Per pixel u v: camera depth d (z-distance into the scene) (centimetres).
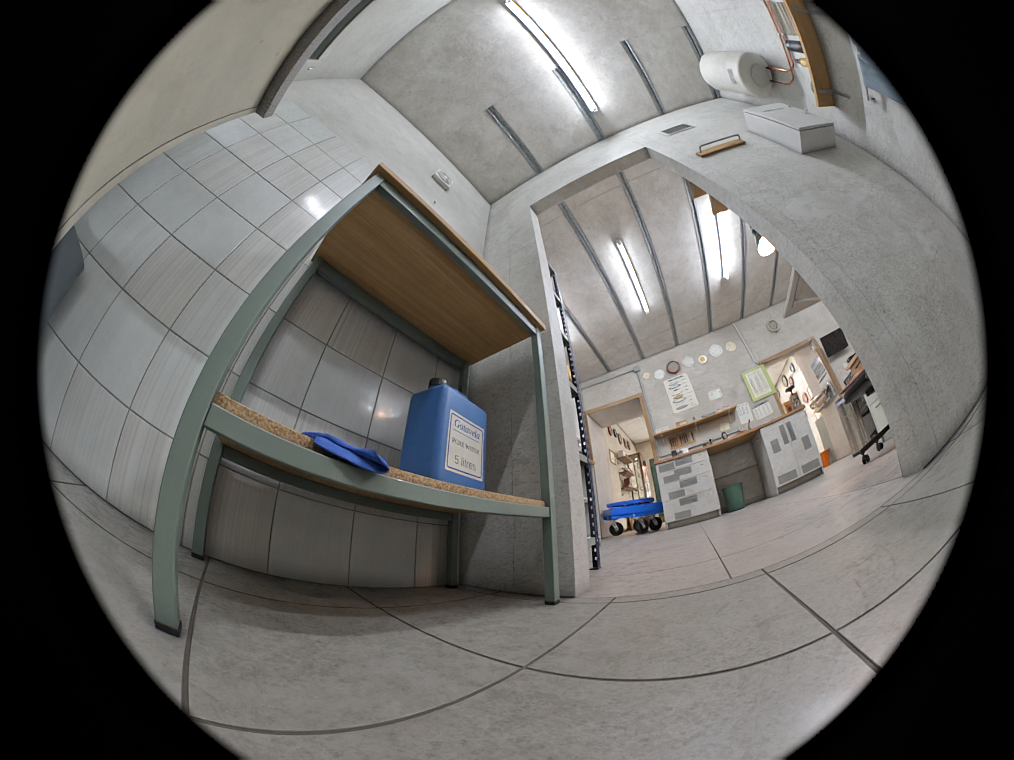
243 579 20.3
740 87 60.1
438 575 63.0
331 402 59.1
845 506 27.4
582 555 58.0
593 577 69.8
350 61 74.4
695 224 223.9
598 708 8.8
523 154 183.5
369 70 101.3
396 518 61.9
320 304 63.7
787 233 49.6
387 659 16.1
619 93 128.5
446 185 154.5
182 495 8.9
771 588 18.1
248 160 41.7
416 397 61.4
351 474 25.6
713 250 247.2
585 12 67.9
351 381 66.3
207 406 13.8
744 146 72.2
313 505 45.1
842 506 29.2
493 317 87.0
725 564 41.7
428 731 6.0
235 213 40.4
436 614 35.8
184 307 28.2
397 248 63.8
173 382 24.3
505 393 95.3
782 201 52.8
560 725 7.3
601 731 5.8
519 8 68.5
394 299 78.7
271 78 18.0
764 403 268.9
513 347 104.6
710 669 8.9
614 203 218.8
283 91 24.0
